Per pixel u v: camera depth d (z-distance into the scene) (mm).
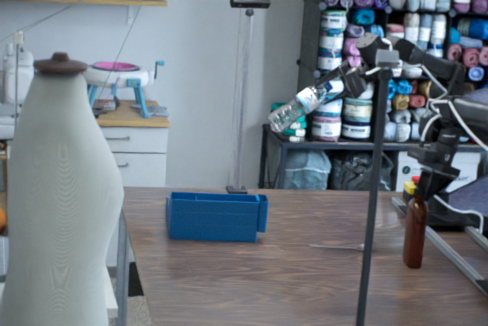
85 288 2348
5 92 4461
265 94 5572
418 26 5293
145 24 5365
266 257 3133
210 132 5564
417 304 2868
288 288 2915
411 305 2858
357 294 2908
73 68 2298
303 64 5412
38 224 2272
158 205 3526
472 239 3417
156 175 5105
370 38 3217
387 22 5338
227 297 2825
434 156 3064
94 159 2259
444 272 3114
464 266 3111
